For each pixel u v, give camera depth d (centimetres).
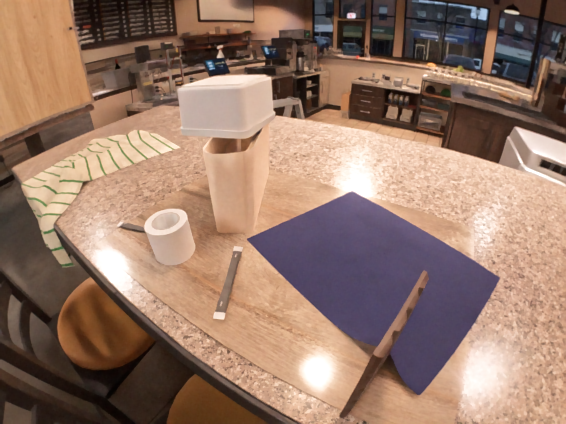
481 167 57.8
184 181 52.3
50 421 26.4
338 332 25.3
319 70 480.1
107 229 39.6
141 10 414.1
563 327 21.7
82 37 343.9
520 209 42.5
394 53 818.9
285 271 32.3
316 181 51.0
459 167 57.2
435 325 24.9
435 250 34.3
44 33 112.1
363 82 420.4
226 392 22.7
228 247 36.0
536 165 102.0
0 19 87.2
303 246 35.9
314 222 40.2
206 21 556.9
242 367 22.6
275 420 19.4
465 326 24.3
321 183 50.0
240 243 36.6
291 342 24.6
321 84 472.7
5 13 88.2
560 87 145.3
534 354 20.1
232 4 598.9
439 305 26.9
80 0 310.1
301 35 376.9
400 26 756.8
